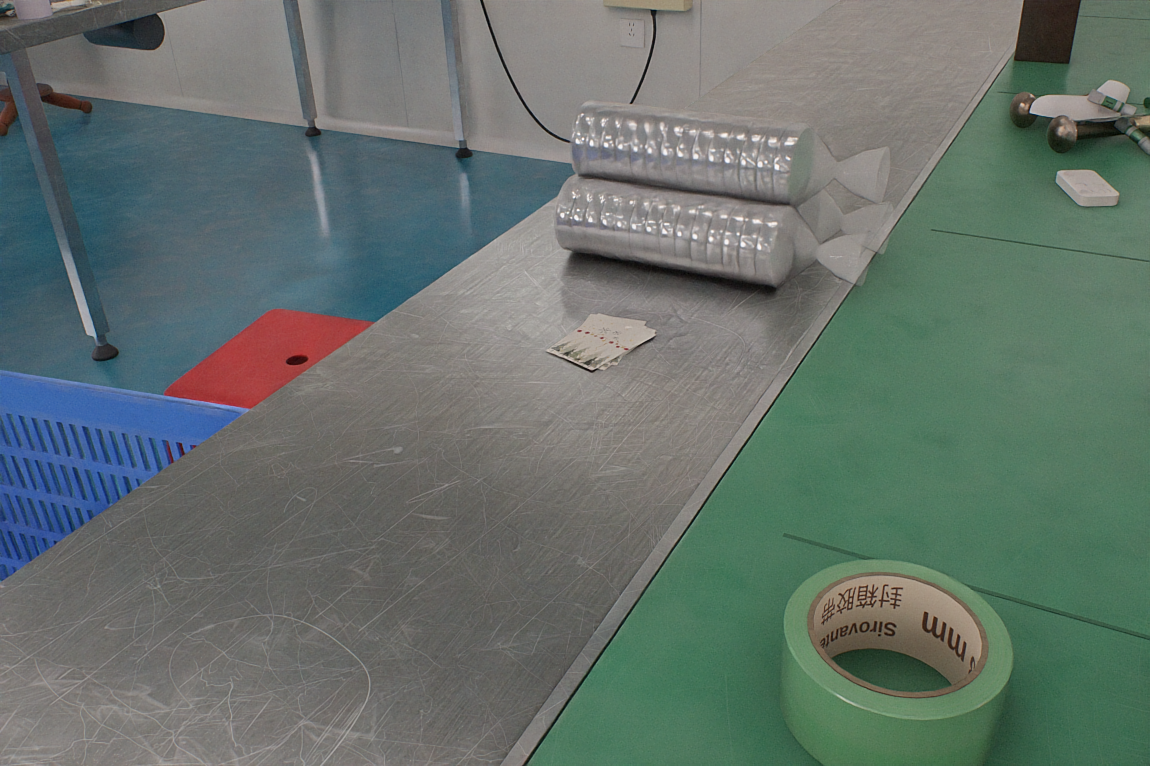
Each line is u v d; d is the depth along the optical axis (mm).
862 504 657
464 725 522
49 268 2982
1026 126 1265
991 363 798
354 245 3030
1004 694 472
